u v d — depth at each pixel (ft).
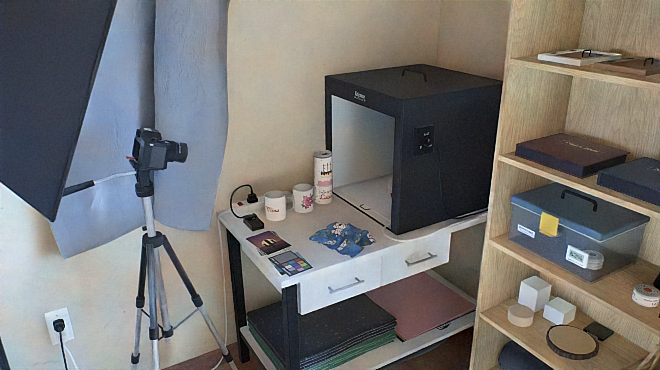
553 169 5.400
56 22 3.690
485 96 6.208
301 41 6.738
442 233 6.363
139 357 6.483
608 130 5.814
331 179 7.012
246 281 7.535
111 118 5.592
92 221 5.815
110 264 6.413
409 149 5.866
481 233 7.934
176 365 7.366
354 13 6.999
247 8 6.240
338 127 7.242
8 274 5.847
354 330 6.854
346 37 7.057
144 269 5.694
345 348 6.737
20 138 3.823
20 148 3.839
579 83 5.998
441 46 7.846
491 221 6.159
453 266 8.667
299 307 5.768
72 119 3.864
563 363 5.779
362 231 6.062
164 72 5.476
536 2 5.350
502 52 6.889
